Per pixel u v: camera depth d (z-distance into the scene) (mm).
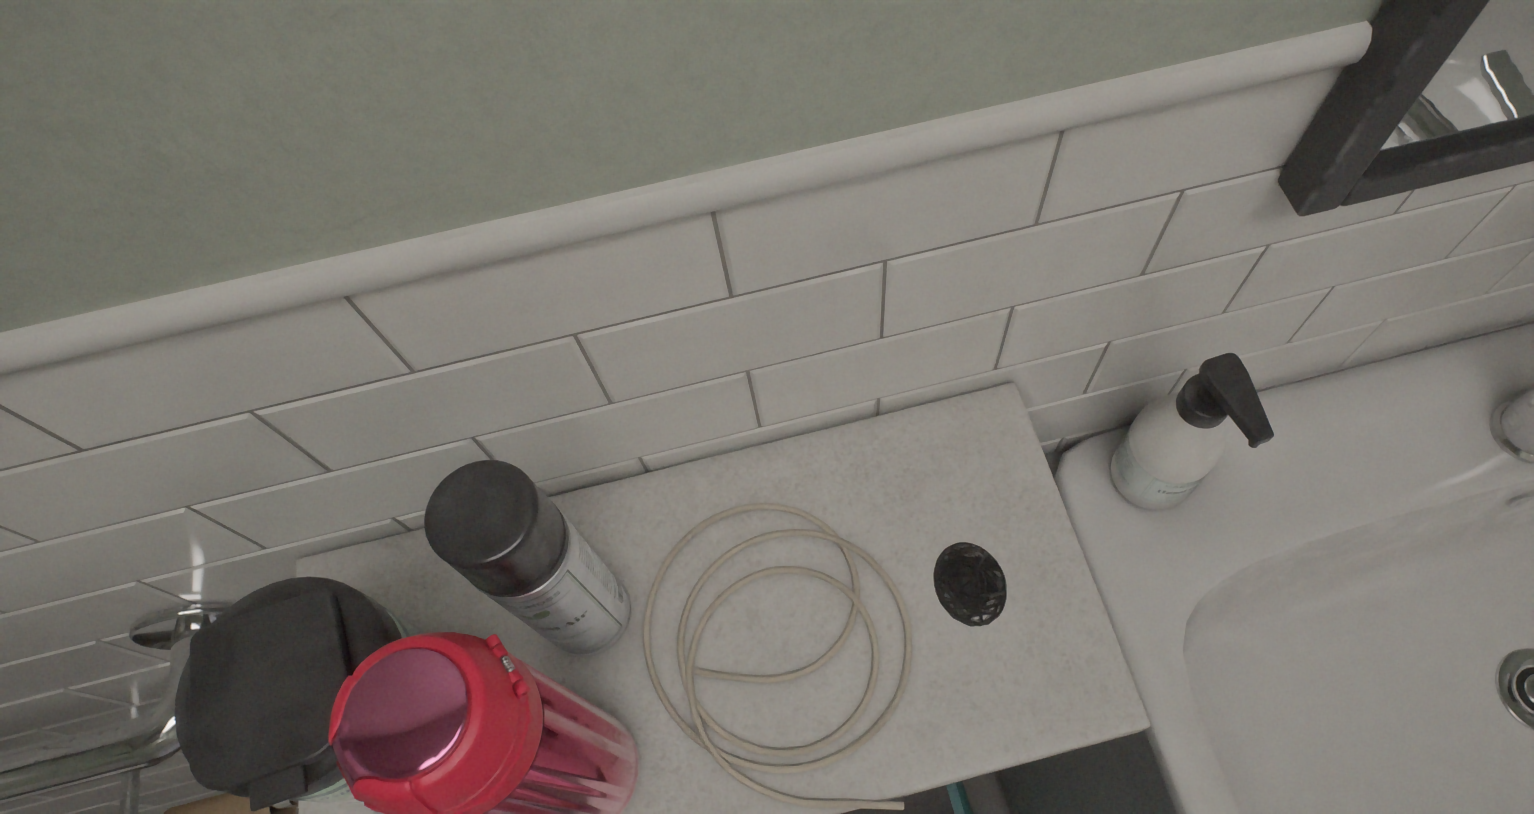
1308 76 413
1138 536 698
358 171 330
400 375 449
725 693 538
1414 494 701
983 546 568
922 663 540
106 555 532
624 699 540
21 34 259
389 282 374
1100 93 382
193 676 397
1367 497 701
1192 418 600
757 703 535
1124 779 750
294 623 405
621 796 493
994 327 549
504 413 500
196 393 420
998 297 519
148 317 360
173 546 542
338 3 273
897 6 324
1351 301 643
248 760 381
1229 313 614
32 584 541
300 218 343
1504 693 765
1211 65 384
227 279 362
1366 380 743
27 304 348
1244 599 767
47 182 303
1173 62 383
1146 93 385
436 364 445
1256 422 553
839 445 601
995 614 549
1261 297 602
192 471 476
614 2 295
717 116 349
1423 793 737
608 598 514
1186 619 673
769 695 536
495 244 370
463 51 298
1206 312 602
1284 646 787
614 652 552
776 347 509
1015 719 524
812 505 585
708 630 554
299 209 339
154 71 278
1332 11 380
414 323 414
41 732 770
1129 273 532
